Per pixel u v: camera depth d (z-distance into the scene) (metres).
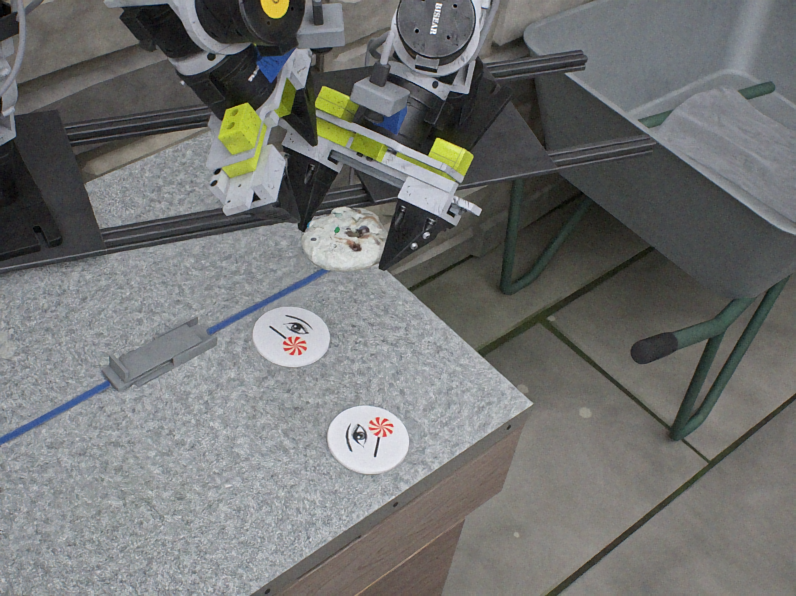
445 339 1.242
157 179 1.348
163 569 1.025
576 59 1.572
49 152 1.315
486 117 1.439
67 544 1.029
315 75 1.468
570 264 2.602
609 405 2.350
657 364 2.438
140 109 1.652
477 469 1.212
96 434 1.108
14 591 0.994
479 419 1.177
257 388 1.168
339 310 1.250
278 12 0.834
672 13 2.348
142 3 0.860
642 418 2.338
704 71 2.508
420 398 1.185
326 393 1.175
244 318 1.226
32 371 1.147
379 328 1.240
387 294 1.274
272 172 0.929
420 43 0.953
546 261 2.512
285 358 1.189
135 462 1.093
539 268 2.520
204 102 0.918
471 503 1.265
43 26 1.451
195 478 1.090
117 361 1.134
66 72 1.548
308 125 1.036
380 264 1.047
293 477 1.104
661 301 2.561
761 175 2.298
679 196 1.954
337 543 1.080
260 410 1.151
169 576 1.021
